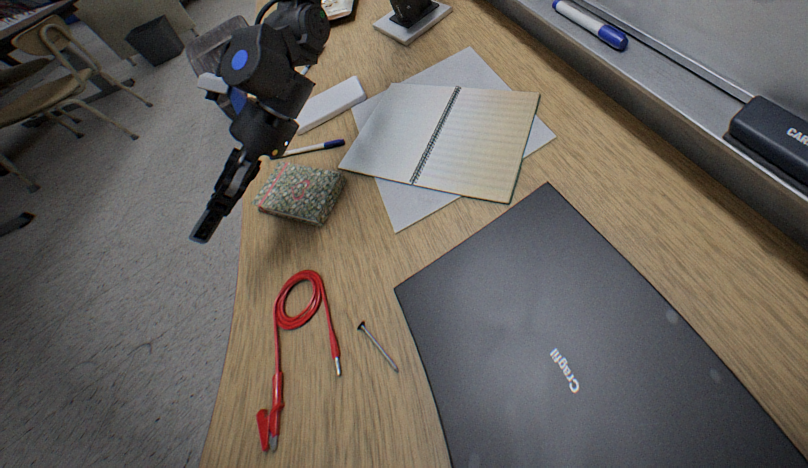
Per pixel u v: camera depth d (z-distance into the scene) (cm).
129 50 281.3
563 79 63.0
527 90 63.0
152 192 159.0
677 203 40.3
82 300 123.9
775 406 26.5
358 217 49.3
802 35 25.9
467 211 46.9
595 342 29.8
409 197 50.4
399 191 51.6
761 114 28.8
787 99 29.2
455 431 27.5
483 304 34.7
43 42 171.4
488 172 50.7
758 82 31.4
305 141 64.5
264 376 35.2
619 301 32.0
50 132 228.6
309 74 82.3
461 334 32.8
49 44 172.1
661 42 41.5
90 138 210.5
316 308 39.1
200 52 165.2
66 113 226.6
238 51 38.8
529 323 32.3
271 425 31.8
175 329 107.0
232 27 176.3
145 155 183.5
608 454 25.0
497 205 46.7
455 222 45.9
